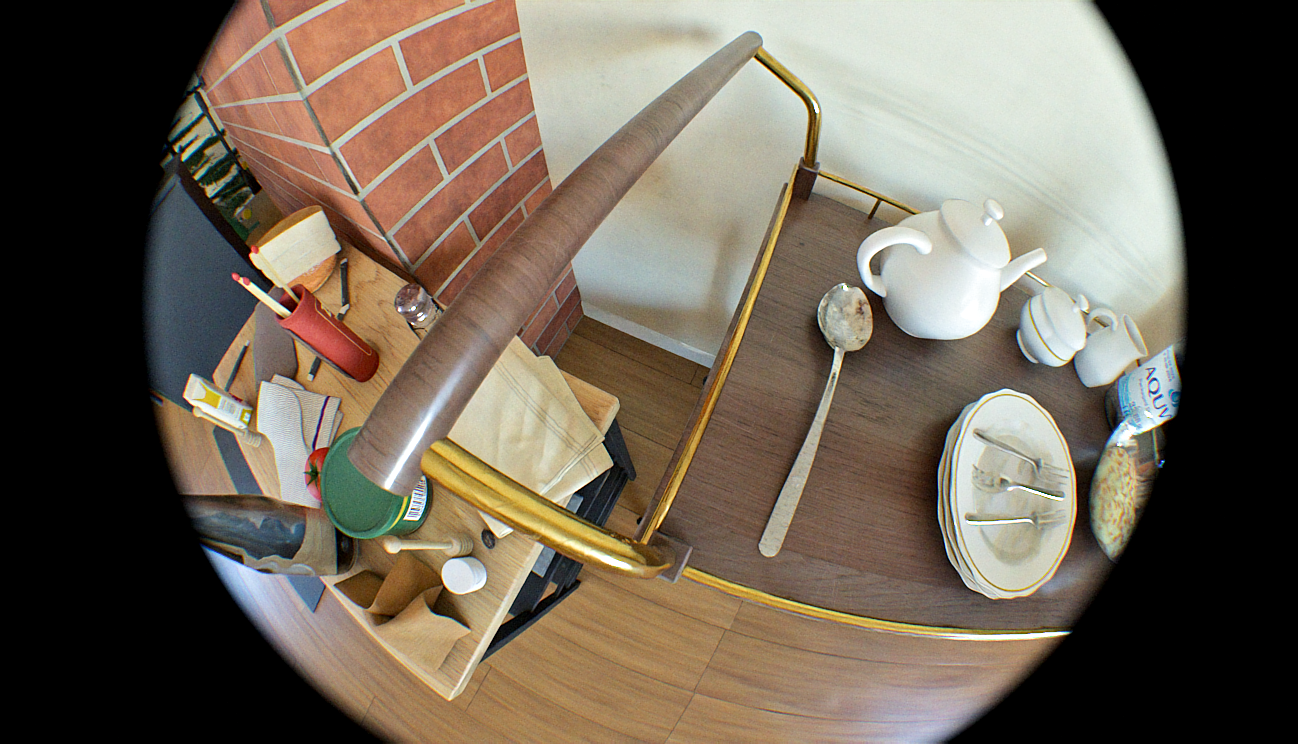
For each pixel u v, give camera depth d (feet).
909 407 0.883
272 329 1.125
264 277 1.833
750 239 1.999
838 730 1.400
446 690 0.520
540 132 2.007
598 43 1.407
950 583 0.582
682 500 0.759
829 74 1.131
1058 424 0.800
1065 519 0.516
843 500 0.748
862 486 0.765
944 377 0.933
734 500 0.759
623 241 2.519
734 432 0.854
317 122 0.791
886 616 0.563
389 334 1.180
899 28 0.864
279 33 0.496
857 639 1.936
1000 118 0.877
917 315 0.865
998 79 0.783
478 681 1.652
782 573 0.655
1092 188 0.769
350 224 1.432
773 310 1.062
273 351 1.063
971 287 0.747
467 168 1.605
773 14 1.039
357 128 0.962
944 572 0.604
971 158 1.061
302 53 0.610
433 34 1.052
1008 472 0.671
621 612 2.170
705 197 1.906
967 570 0.531
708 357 3.263
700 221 2.061
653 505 0.751
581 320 3.681
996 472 0.665
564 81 1.647
